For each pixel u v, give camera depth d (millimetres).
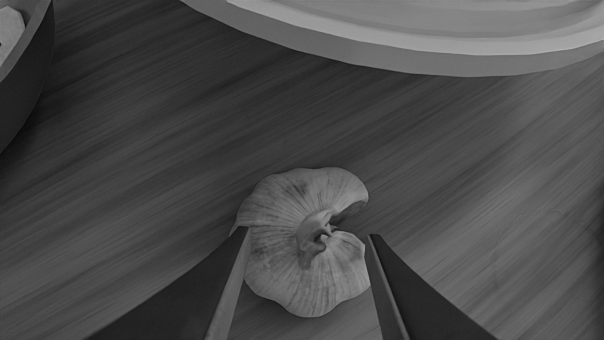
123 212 192
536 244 197
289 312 162
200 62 231
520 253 194
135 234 188
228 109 219
